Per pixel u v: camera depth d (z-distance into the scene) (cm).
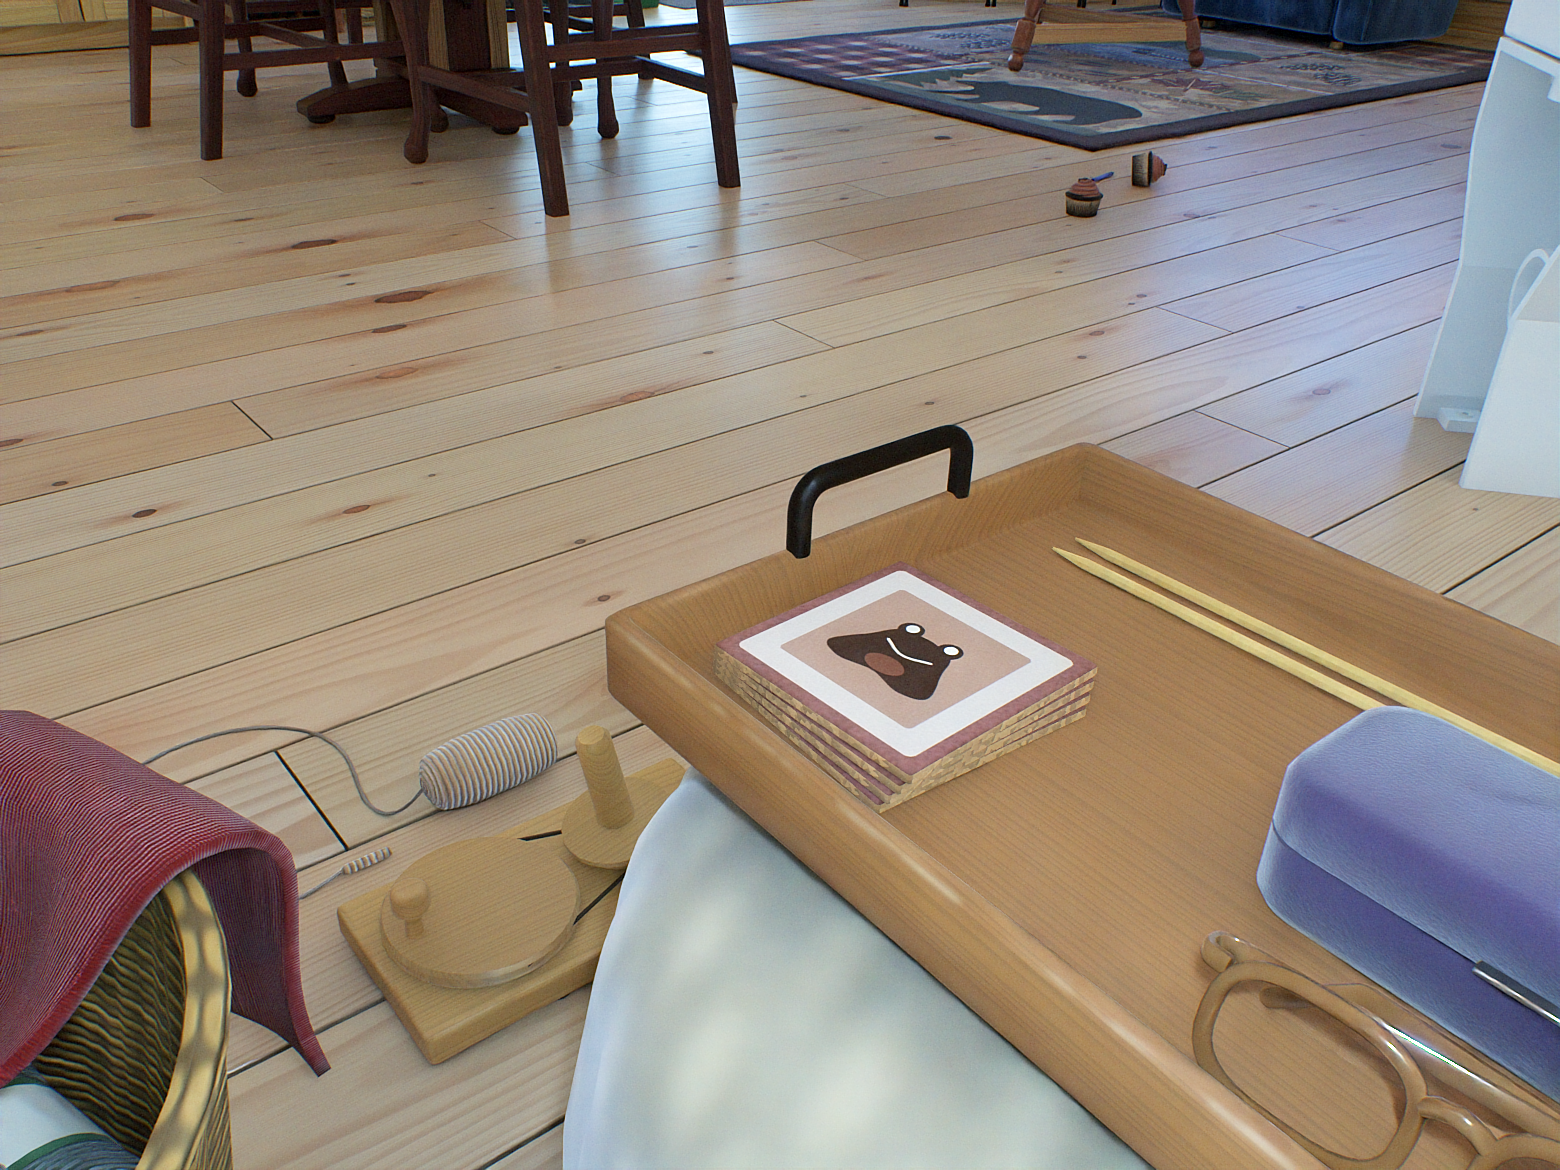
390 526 127.2
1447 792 36.0
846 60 368.4
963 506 57.0
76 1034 61.8
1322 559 53.0
